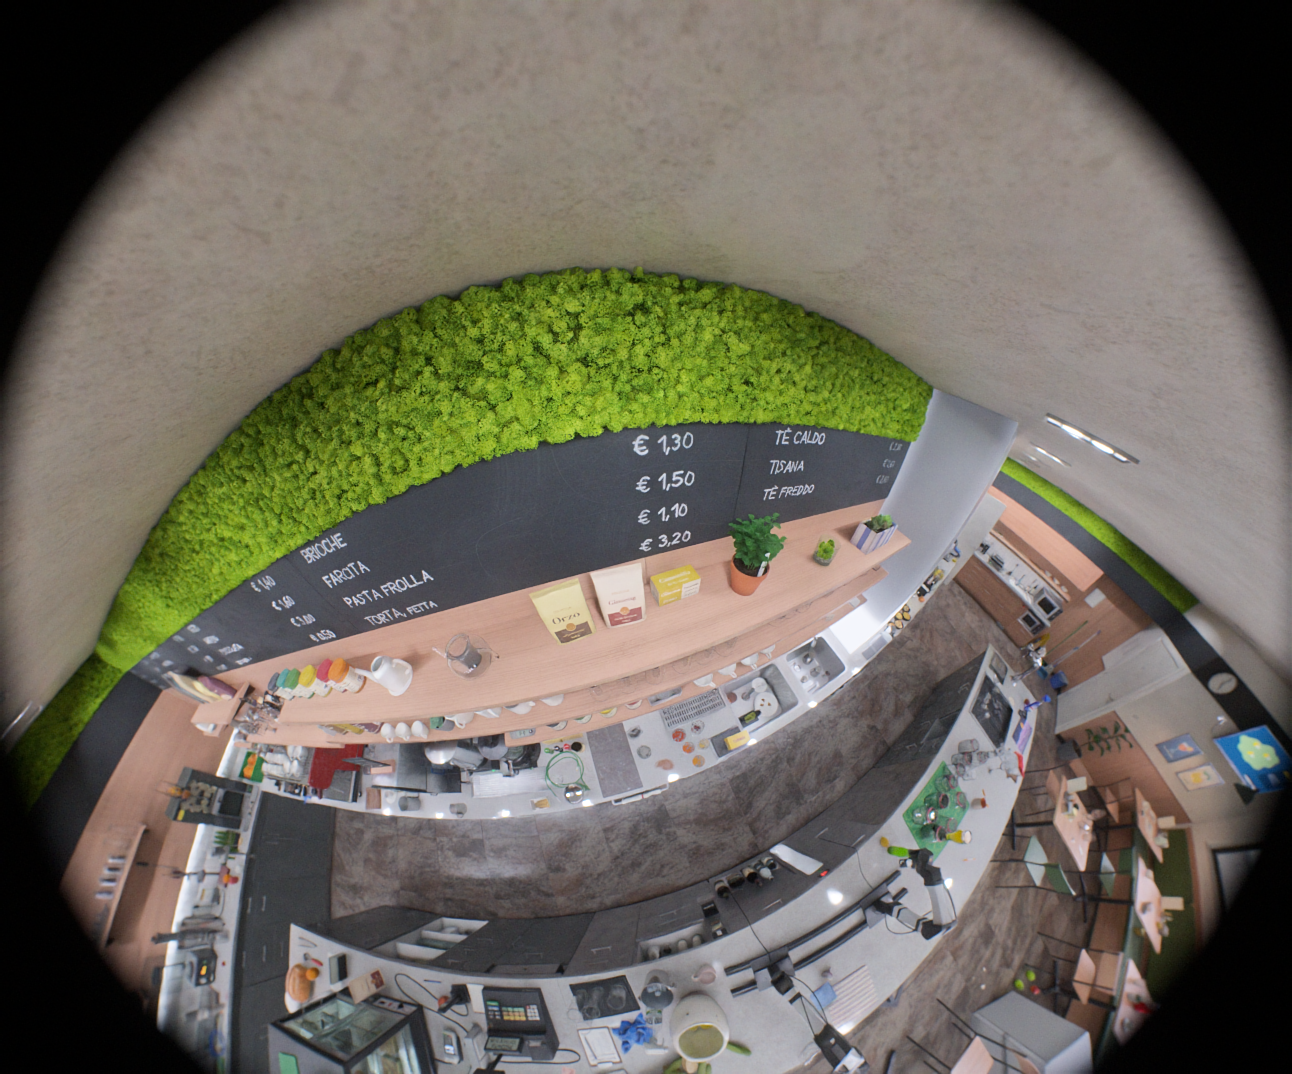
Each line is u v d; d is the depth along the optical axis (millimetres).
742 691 1639
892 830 560
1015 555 1756
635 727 1293
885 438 702
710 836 1311
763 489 682
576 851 1218
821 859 680
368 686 463
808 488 744
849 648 1503
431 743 772
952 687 1356
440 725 573
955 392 431
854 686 2125
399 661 469
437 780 834
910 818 562
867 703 1943
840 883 451
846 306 242
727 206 86
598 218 107
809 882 546
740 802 1505
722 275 246
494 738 903
